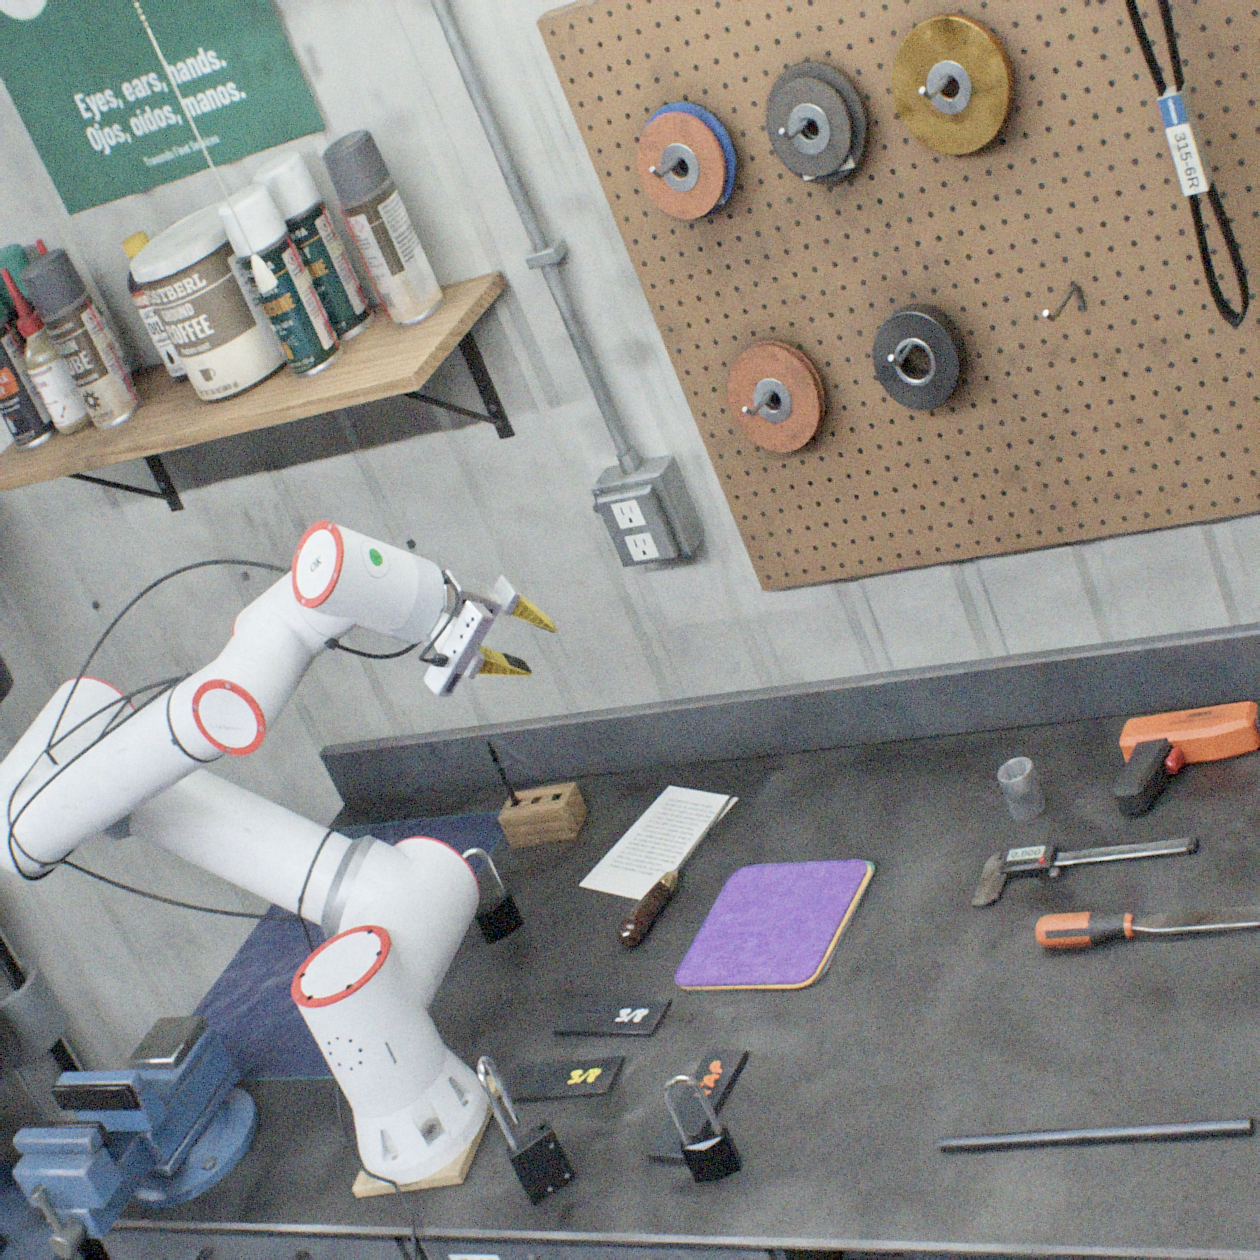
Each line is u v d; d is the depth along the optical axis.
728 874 2.698
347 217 2.647
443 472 2.911
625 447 2.727
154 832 2.572
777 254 2.497
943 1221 2.096
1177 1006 2.184
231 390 2.756
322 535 2.286
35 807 2.428
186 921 3.664
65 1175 2.528
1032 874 2.436
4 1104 4.192
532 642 2.999
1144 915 2.310
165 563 3.230
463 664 2.333
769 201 2.467
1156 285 2.321
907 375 2.453
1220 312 2.243
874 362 2.462
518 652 3.019
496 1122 2.514
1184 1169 2.016
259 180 2.680
